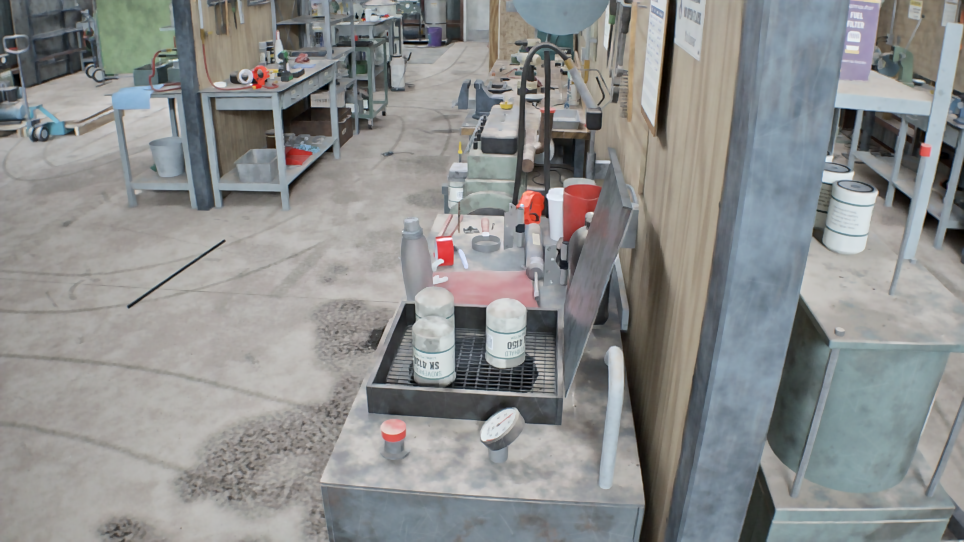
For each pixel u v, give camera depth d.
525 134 3.284
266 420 2.914
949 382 3.168
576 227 2.195
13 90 7.562
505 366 1.609
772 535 1.153
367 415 1.453
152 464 2.622
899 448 1.116
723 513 1.037
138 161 6.462
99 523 2.311
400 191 5.626
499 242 2.312
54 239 4.694
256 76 5.037
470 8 14.432
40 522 2.283
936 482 1.116
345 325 3.664
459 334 1.762
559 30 2.307
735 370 0.931
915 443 1.140
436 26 13.915
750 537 1.251
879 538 1.142
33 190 5.713
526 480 1.280
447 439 1.387
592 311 1.340
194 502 2.447
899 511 1.114
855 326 1.041
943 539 2.253
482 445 1.371
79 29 11.445
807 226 0.839
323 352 3.419
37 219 5.061
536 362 1.648
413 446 1.365
